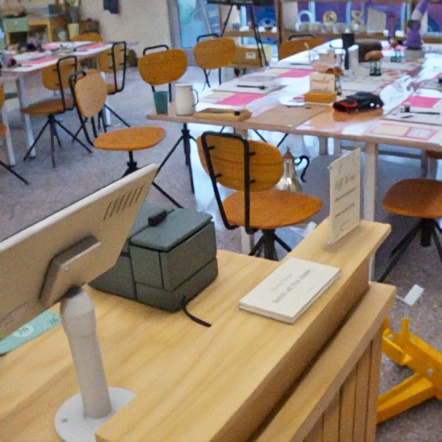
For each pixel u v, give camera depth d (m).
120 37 8.777
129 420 0.634
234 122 2.731
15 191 4.354
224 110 2.876
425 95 3.007
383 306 1.032
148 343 0.979
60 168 4.748
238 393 0.665
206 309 1.061
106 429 0.623
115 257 0.858
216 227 3.576
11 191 4.359
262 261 1.205
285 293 0.827
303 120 2.680
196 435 0.609
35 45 5.400
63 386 0.888
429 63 3.773
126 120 5.928
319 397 0.835
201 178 4.325
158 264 1.023
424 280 2.878
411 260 3.064
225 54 4.631
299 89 3.250
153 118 2.956
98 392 0.784
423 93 3.047
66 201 4.104
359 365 1.024
